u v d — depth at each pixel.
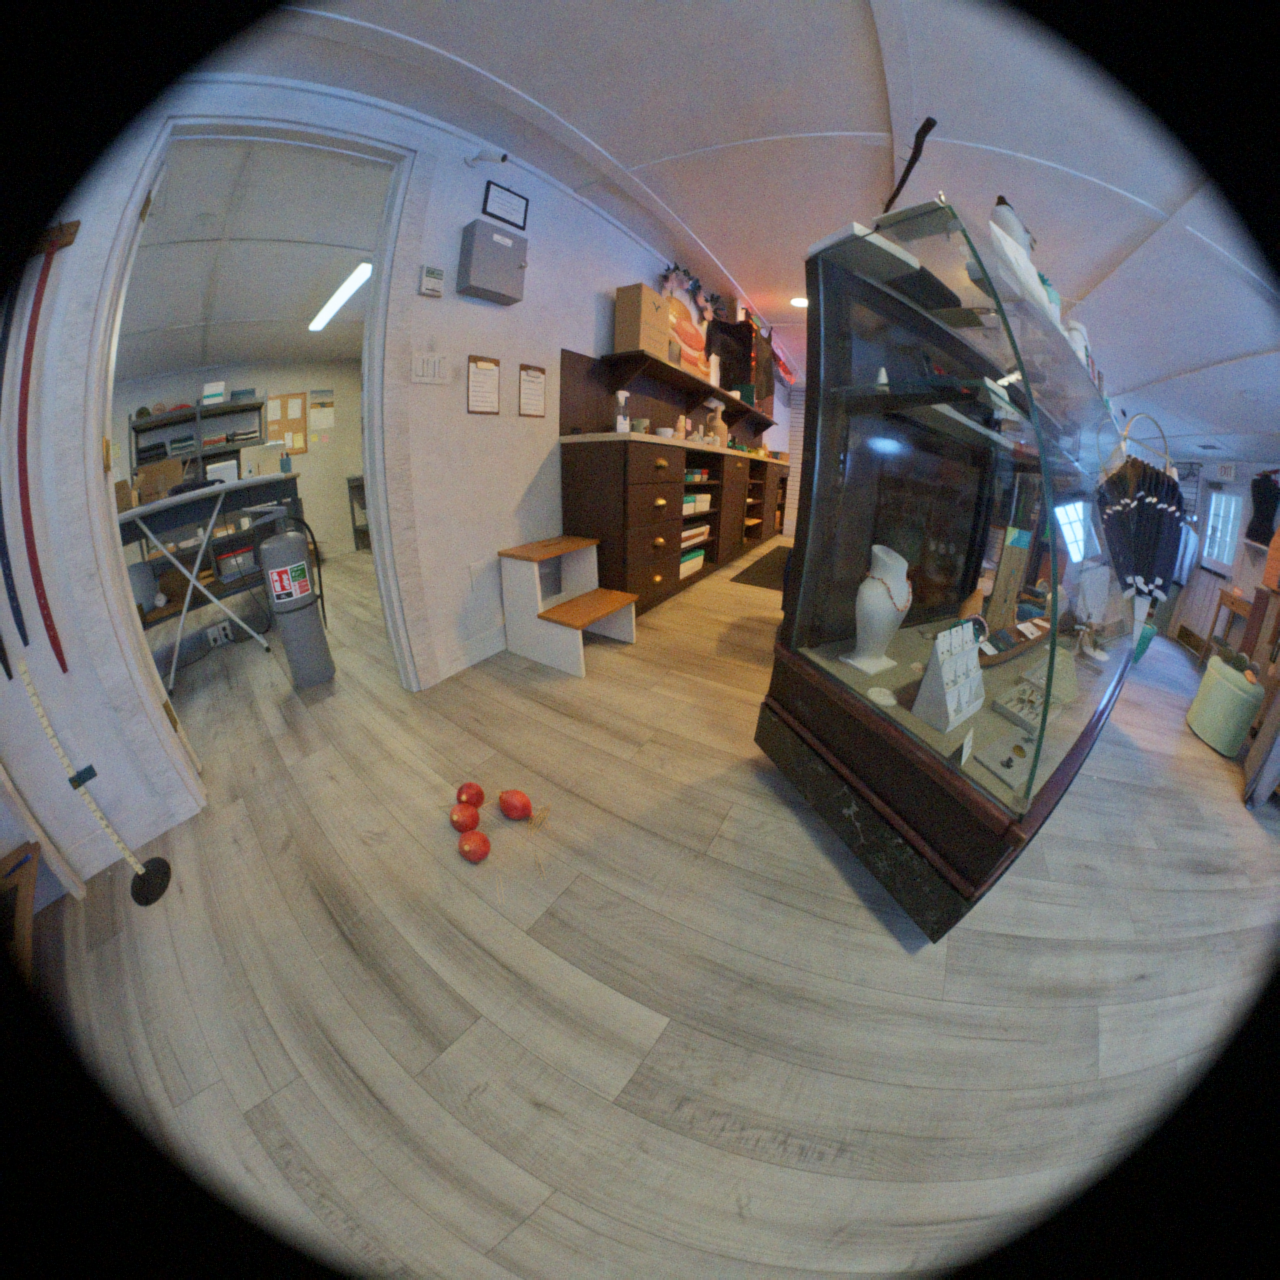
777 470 3.870
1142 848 0.432
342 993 0.367
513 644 1.636
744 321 2.519
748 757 1.087
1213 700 0.592
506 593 1.554
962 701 0.611
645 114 0.652
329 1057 0.242
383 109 0.345
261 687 1.207
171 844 0.446
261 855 0.565
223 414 2.009
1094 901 0.397
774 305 2.518
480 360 1.201
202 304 0.888
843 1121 0.223
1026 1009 0.273
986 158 0.386
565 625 1.422
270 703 1.121
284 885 0.523
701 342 2.564
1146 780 0.639
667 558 2.059
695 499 2.344
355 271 1.405
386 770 0.938
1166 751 0.707
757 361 2.783
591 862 0.755
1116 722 0.990
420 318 0.940
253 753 0.863
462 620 1.465
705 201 1.249
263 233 0.688
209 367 1.681
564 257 1.325
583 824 0.854
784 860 0.753
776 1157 0.189
